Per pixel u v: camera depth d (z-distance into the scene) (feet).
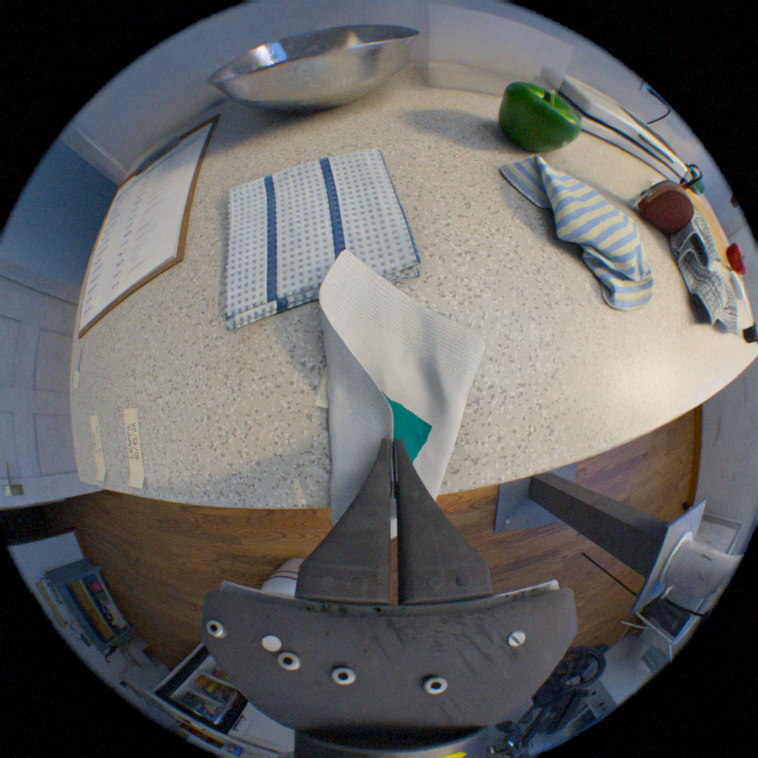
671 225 0.450
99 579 3.409
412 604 0.234
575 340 0.553
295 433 0.584
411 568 0.260
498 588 3.216
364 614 0.223
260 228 0.611
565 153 0.593
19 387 0.999
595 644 2.697
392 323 0.582
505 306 0.572
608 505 1.752
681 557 0.573
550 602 0.186
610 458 3.229
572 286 0.562
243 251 0.603
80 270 2.307
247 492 0.582
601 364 0.543
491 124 0.619
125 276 0.658
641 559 0.980
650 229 0.547
